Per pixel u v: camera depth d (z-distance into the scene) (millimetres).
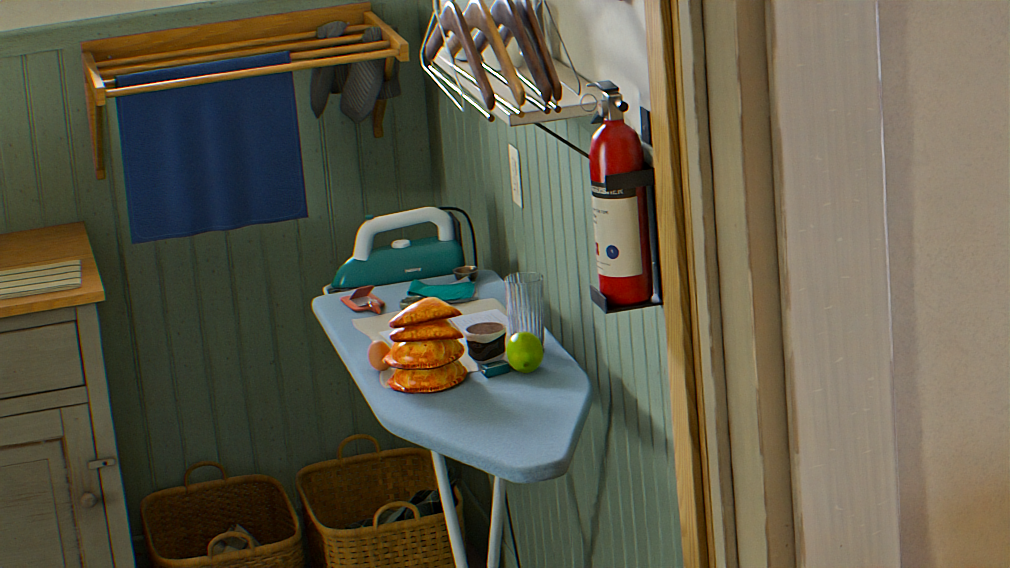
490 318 4564
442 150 5447
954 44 1980
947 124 1997
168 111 4973
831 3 1905
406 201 5598
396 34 5141
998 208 2036
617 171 3798
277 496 5513
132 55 5220
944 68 1982
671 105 3662
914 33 1963
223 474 5509
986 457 2098
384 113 5519
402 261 4831
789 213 1939
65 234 5185
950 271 2034
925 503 2086
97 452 4869
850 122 1939
